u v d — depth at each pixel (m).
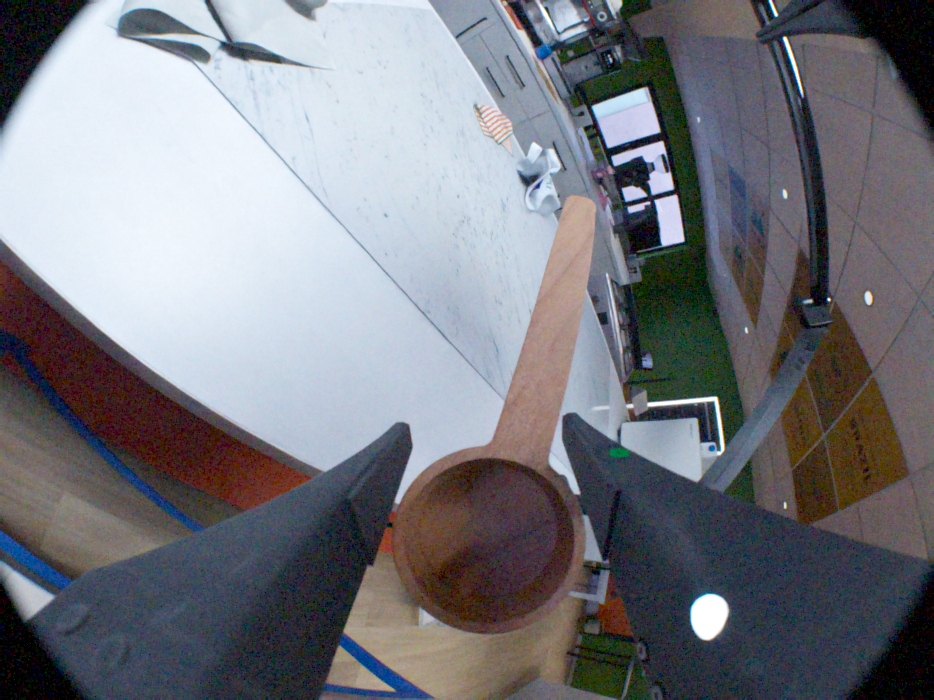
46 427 0.360
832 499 1.248
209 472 0.725
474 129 0.479
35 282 0.152
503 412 0.082
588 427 0.076
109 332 0.103
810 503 1.573
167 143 0.122
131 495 0.519
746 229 2.665
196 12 0.105
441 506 0.090
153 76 0.103
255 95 0.169
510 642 1.918
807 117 0.281
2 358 0.277
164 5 0.079
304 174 0.211
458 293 0.371
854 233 0.890
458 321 0.363
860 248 0.871
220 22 0.125
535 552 0.083
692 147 3.719
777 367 2.440
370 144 0.273
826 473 1.384
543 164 0.585
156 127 0.114
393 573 1.217
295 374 0.199
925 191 0.375
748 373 3.542
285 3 0.172
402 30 0.336
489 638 1.709
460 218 0.397
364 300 0.258
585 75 1.655
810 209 0.366
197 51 0.121
